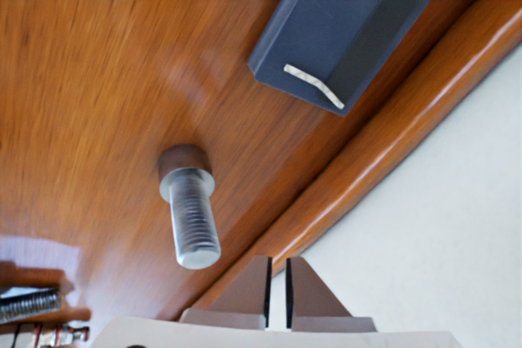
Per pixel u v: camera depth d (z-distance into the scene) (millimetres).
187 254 116
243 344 55
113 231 188
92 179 152
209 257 123
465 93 143
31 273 193
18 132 119
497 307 117
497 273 120
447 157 154
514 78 132
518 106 128
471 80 137
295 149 185
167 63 121
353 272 186
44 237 171
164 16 106
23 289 204
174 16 108
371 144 174
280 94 151
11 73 101
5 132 116
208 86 136
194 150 154
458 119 152
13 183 136
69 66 107
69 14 94
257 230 240
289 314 94
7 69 100
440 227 148
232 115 152
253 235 244
